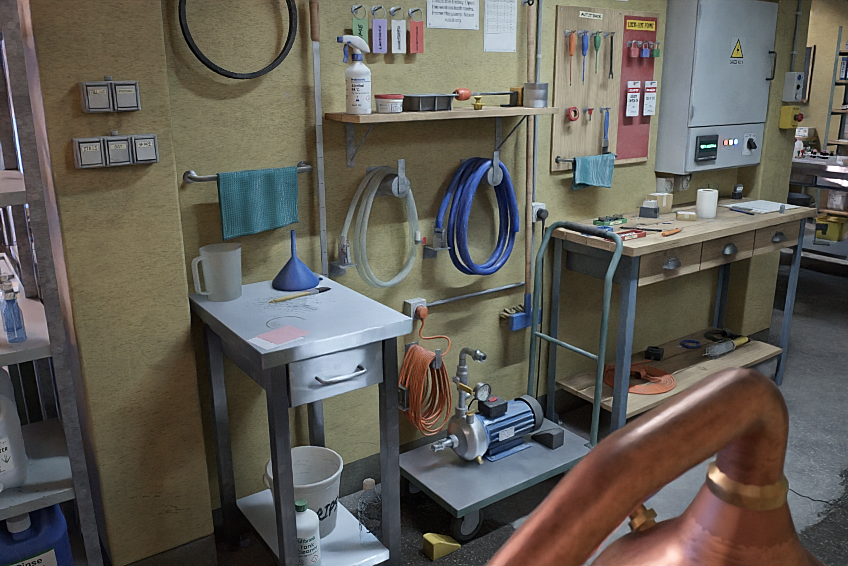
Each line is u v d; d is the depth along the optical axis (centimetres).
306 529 187.4
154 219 184.6
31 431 201.9
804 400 330.9
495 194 267.7
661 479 38.2
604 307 245.4
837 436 297.5
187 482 206.8
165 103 179.6
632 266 257.6
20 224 193.6
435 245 249.0
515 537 36.3
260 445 233.4
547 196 283.8
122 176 177.6
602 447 38.6
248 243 215.1
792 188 758.9
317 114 214.4
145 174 180.7
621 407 273.4
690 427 39.8
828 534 233.8
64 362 166.1
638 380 306.7
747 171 354.1
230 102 202.2
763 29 316.1
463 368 241.4
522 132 268.6
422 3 231.0
